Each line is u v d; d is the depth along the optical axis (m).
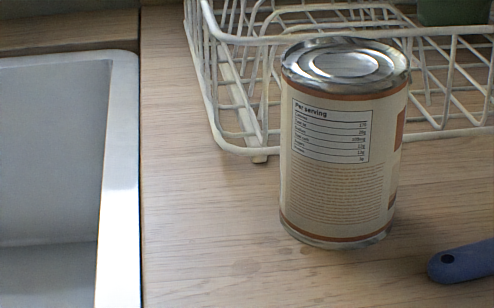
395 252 0.438
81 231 0.843
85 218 0.835
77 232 0.843
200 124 0.589
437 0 0.689
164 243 0.449
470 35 0.774
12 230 0.829
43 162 0.792
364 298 0.402
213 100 0.516
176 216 0.475
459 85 0.655
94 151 0.795
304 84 0.398
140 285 0.429
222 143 0.511
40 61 0.741
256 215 0.476
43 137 0.777
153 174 0.522
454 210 0.477
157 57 0.718
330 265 0.429
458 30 0.481
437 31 0.479
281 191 0.456
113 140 0.587
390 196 0.439
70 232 0.842
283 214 0.459
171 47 0.741
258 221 0.470
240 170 0.526
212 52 0.498
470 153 0.544
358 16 0.764
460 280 0.405
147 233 0.458
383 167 0.420
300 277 0.419
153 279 0.418
